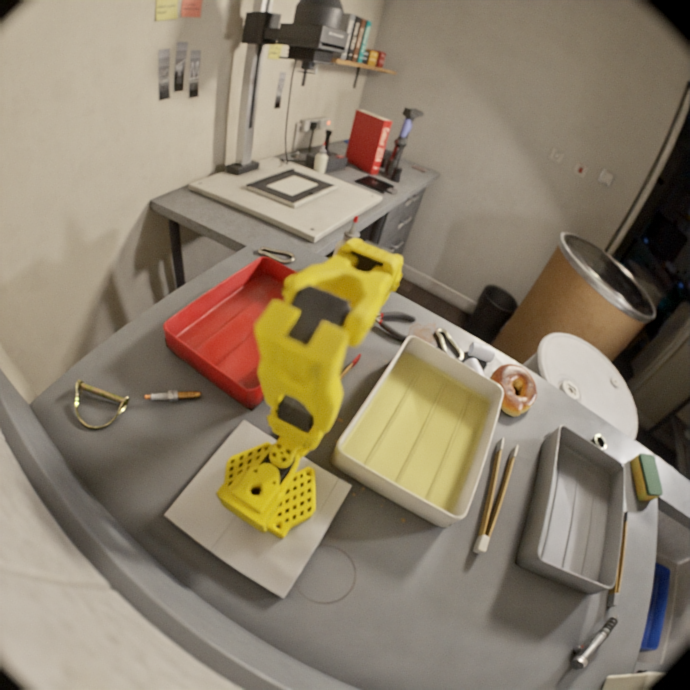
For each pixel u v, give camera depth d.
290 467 0.322
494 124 1.401
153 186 0.932
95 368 0.415
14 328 0.686
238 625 0.249
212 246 1.384
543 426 0.503
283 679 0.142
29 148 0.484
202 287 0.568
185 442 0.381
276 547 0.311
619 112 0.966
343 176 1.325
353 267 0.289
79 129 0.582
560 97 1.111
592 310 1.067
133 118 0.708
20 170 0.495
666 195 3.000
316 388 0.211
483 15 1.014
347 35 0.713
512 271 1.859
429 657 0.252
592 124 1.100
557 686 0.205
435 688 0.224
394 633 0.272
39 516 0.134
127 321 1.145
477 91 1.329
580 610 0.286
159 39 0.584
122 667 0.066
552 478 0.383
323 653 0.248
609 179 1.204
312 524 0.336
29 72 0.350
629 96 0.876
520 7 0.883
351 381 0.495
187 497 0.326
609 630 0.236
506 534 0.368
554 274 1.221
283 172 1.142
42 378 0.855
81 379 0.397
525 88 1.184
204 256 1.373
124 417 0.380
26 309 0.706
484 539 0.346
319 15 0.611
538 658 0.242
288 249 0.692
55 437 0.331
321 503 0.355
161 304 0.522
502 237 1.773
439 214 1.904
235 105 1.006
